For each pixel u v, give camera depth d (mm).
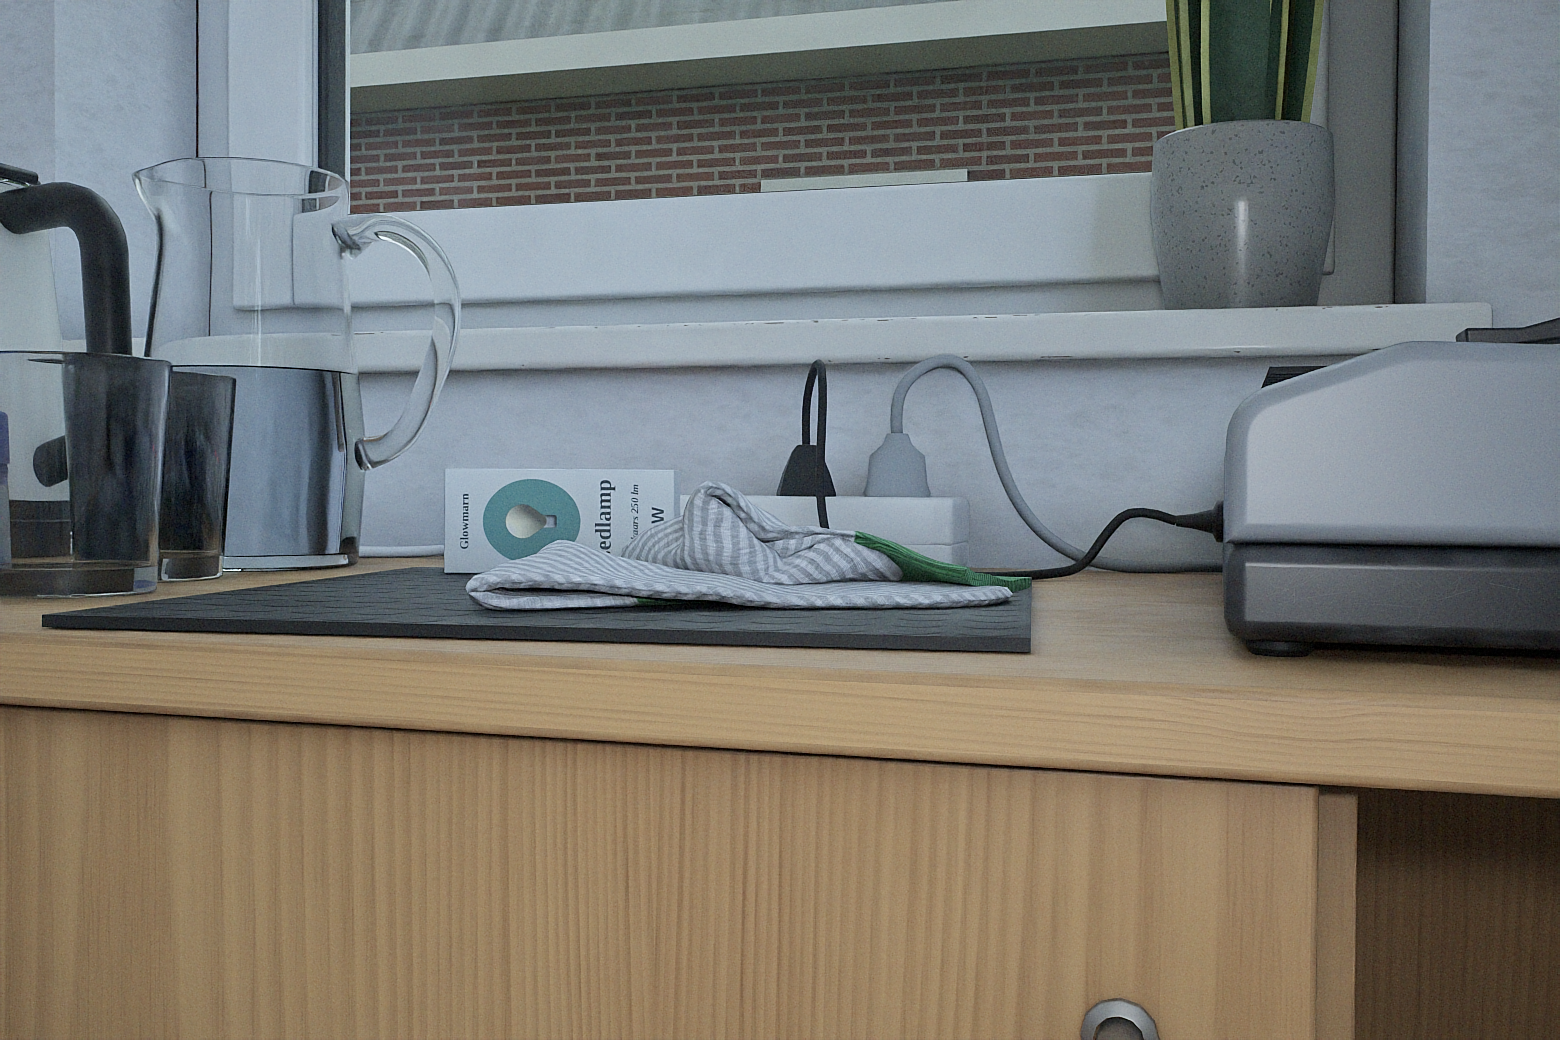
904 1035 376
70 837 450
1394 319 772
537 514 669
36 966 454
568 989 403
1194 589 667
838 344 858
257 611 470
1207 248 827
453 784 412
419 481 963
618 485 670
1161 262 862
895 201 1003
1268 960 350
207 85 1182
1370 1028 775
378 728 419
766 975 386
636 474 670
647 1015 396
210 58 1181
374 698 405
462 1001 412
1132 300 977
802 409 822
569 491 669
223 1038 435
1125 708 347
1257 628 391
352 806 421
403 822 417
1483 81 778
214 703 420
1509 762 324
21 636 440
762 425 895
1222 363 818
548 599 479
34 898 454
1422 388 378
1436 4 784
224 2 1176
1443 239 785
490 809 409
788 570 546
